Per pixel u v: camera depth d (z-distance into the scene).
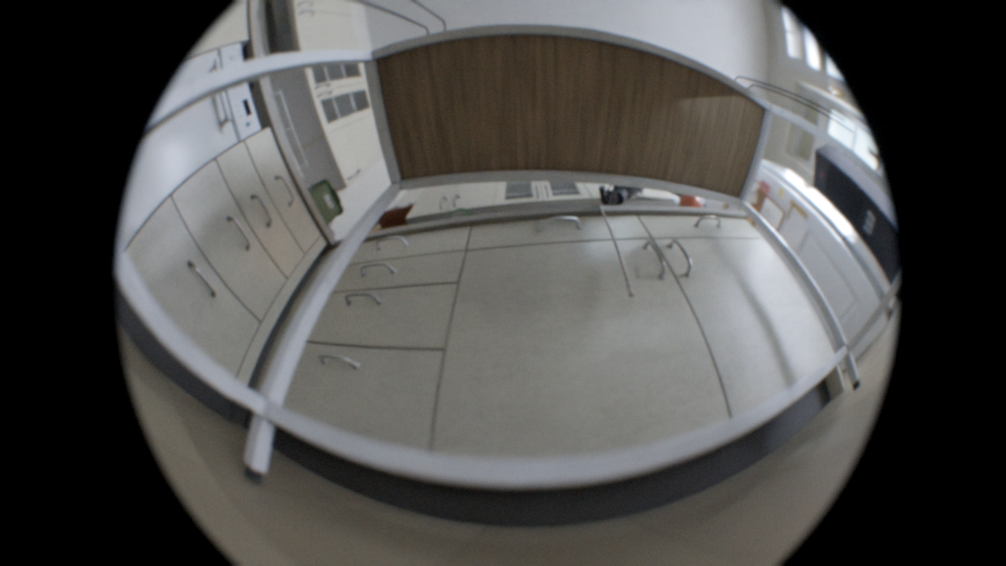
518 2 1.267
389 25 1.344
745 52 0.936
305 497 0.176
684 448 0.169
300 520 0.102
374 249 0.853
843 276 0.384
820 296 0.264
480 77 0.449
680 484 0.288
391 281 0.706
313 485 0.256
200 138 0.188
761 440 0.267
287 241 0.671
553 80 0.450
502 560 0.146
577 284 0.602
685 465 0.313
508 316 0.563
